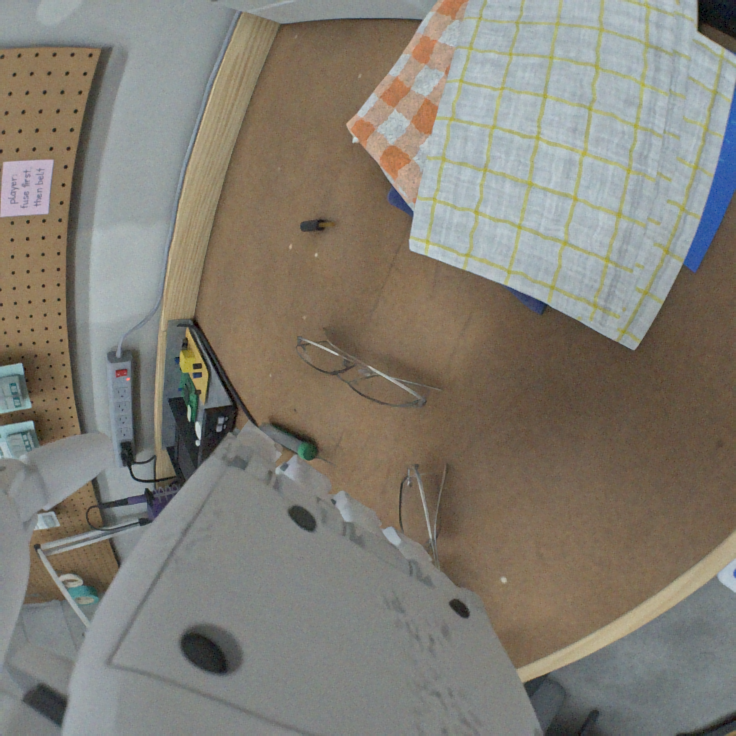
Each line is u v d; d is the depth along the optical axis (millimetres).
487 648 57
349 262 313
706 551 123
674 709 586
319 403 364
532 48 134
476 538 241
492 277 189
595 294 165
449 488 257
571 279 170
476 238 191
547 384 198
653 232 138
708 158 107
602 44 108
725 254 115
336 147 312
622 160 134
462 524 250
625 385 164
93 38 260
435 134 181
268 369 434
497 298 217
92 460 80
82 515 742
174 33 322
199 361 581
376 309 295
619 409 167
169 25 309
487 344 226
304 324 370
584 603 178
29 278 396
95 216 434
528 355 206
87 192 403
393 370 288
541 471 204
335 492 359
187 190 481
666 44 89
